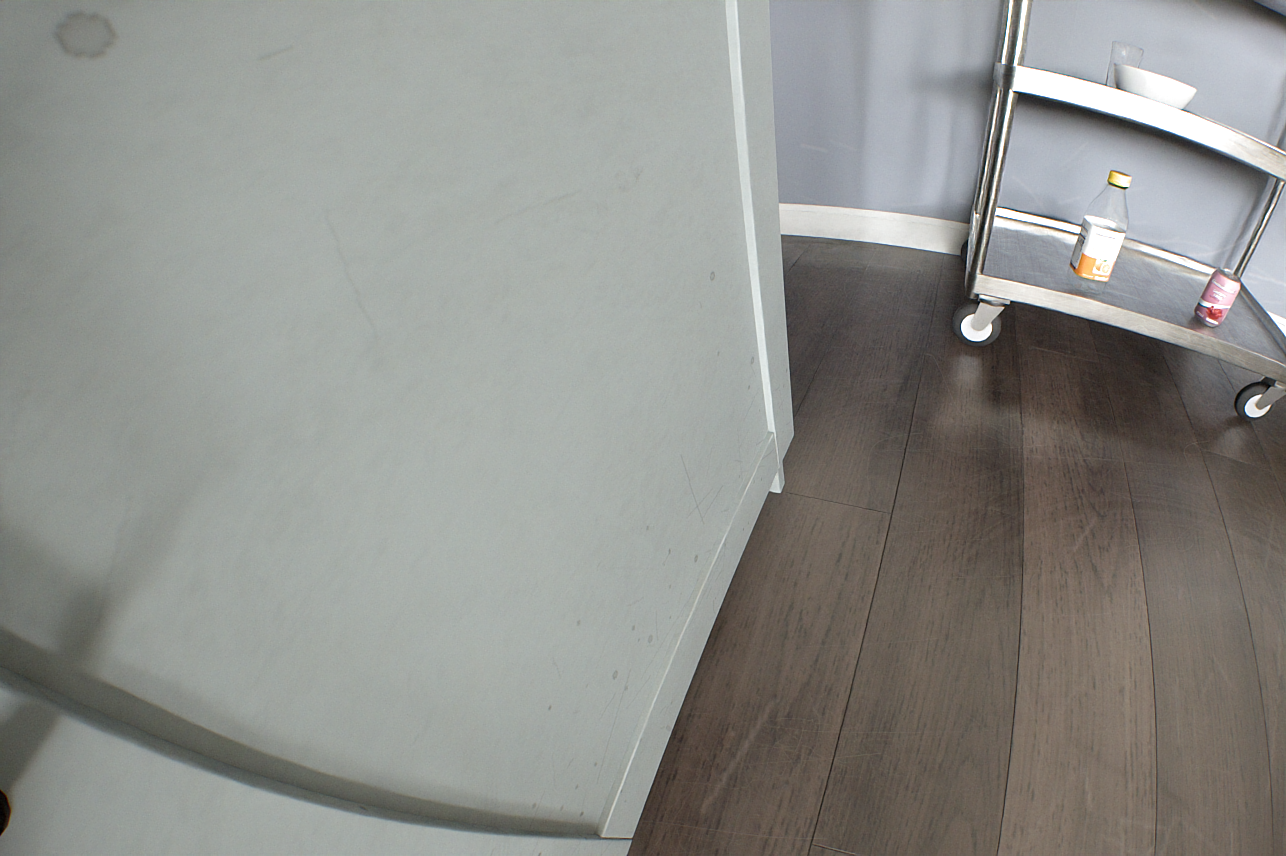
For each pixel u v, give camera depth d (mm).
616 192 189
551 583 217
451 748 157
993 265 840
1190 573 604
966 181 1041
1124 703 498
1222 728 468
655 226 228
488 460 163
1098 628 558
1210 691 498
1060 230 1013
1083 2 607
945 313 996
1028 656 539
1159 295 829
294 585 89
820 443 743
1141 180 891
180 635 52
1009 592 590
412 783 135
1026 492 690
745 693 513
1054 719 492
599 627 267
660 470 308
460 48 84
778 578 601
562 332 187
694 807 437
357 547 110
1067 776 453
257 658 76
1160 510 674
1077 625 561
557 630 227
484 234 130
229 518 67
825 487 690
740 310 371
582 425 218
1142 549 629
